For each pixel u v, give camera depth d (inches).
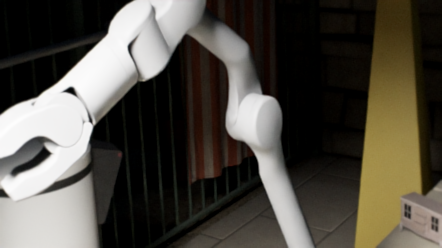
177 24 39.28
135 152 181.49
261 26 145.06
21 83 236.25
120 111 209.69
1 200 76.83
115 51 37.76
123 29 37.95
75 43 102.80
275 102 45.09
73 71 37.72
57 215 78.01
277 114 45.26
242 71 44.36
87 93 37.10
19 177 36.58
